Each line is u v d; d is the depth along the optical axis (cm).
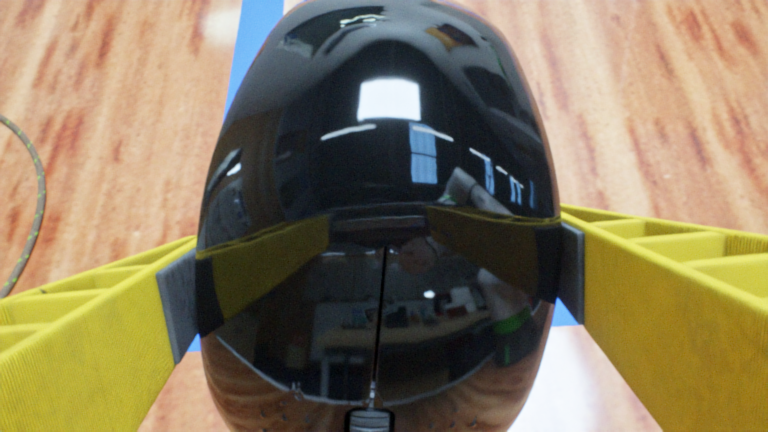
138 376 7.2
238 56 36.5
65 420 5.6
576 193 30.3
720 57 35.4
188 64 36.2
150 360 7.6
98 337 6.3
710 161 31.2
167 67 36.1
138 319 7.3
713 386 5.1
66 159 32.4
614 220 8.8
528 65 35.4
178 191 31.0
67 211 30.5
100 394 6.2
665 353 6.0
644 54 35.7
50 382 5.4
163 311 8.2
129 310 7.1
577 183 30.6
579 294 8.3
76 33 38.0
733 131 32.3
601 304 7.7
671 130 32.4
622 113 33.2
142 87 35.2
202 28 38.0
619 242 6.9
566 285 8.8
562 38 36.7
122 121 33.8
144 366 7.4
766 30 36.6
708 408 5.2
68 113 34.2
